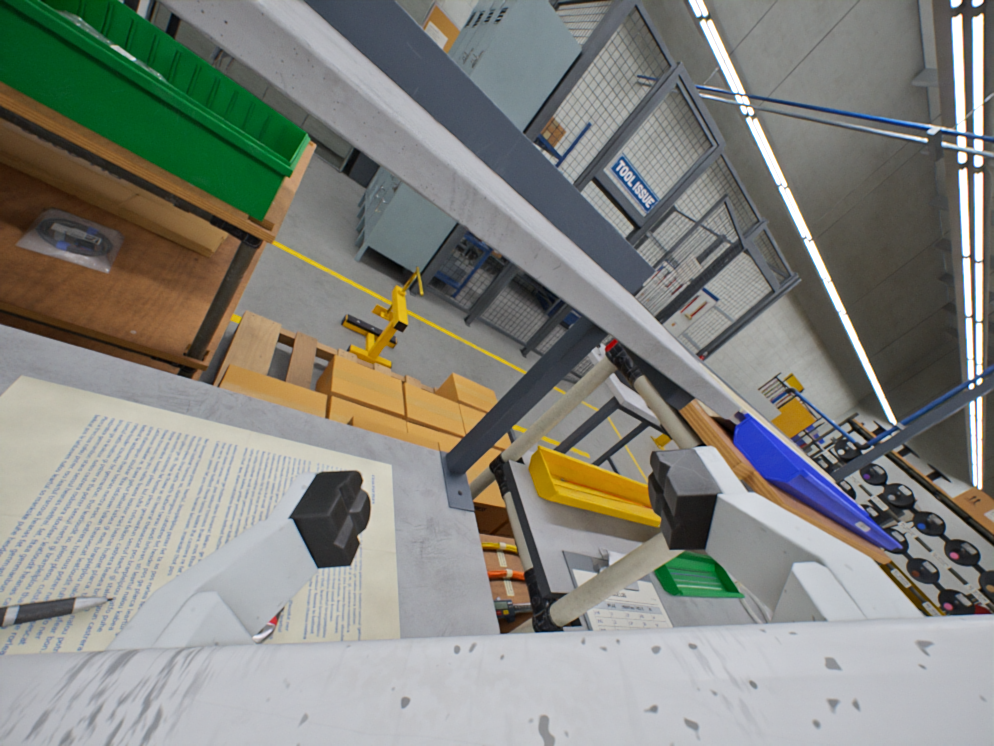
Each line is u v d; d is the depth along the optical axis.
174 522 0.314
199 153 0.634
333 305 2.239
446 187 0.160
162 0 0.109
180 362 0.825
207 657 0.053
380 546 0.420
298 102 0.131
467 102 0.312
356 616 0.355
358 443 0.502
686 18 4.522
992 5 1.922
